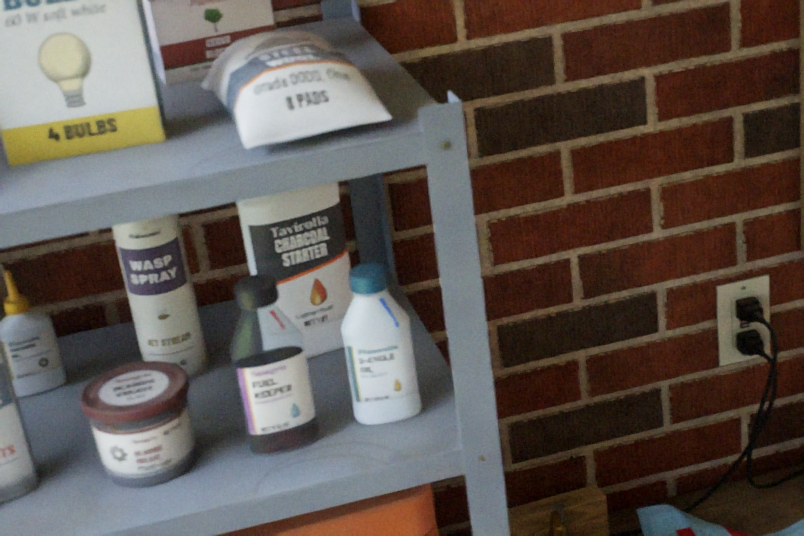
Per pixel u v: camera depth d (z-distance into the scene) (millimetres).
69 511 1199
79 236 1491
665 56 1586
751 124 1649
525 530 1677
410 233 1593
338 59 1129
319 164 1084
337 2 1461
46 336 1387
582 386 1734
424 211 1583
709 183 1664
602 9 1544
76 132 1130
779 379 1805
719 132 1642
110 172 1092
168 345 1377
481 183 1588
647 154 1629
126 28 1104
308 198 1342
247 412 1224
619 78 1585
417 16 1492
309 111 1098
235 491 1198
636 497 1819
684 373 1762
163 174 1073
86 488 1230
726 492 1826
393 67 1270
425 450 1223
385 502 1316
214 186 1069
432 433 1248
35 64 1103
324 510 1315
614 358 1726
